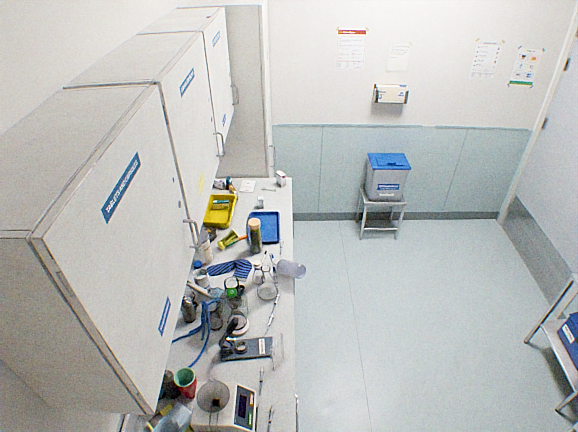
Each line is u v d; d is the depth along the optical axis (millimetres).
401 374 2307
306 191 3298
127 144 704
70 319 553
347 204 3398
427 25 2383
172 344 1504
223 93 1778
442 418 2070
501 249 3192
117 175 662
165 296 923
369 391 2224
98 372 670
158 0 1555
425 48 2487
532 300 2736
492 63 2539
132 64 1005
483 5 2280
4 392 655
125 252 695
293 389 1357
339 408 2143
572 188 2439
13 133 678
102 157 604
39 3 760
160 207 898
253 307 1657
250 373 1408
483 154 3051
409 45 2474
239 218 2146
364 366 2359
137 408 782
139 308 755
